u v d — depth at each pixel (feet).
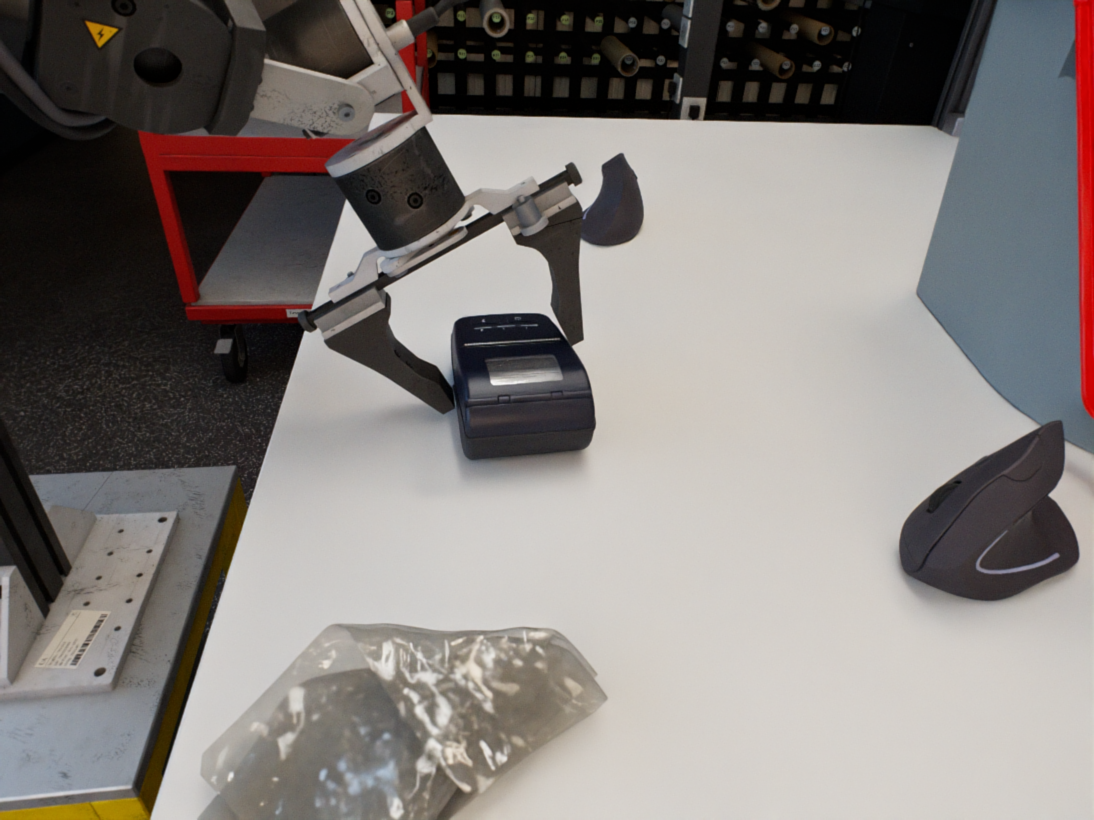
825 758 0.962
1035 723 1.020
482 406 1.316
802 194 2.824
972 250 1.833
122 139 10.829
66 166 9.759
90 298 6.856
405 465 1.401
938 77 6.721
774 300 2.061
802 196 2.804
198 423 5.399
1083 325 1.360
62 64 0.921
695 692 1.033
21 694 1.899
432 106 13.149
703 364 1.759
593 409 1.358
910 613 1.168
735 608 1.158
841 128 3.691
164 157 4.788
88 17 0.888
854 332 1.929
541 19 12.637
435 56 11.447
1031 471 1.139
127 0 0.889
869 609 1.170
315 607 1.119
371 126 3.293
